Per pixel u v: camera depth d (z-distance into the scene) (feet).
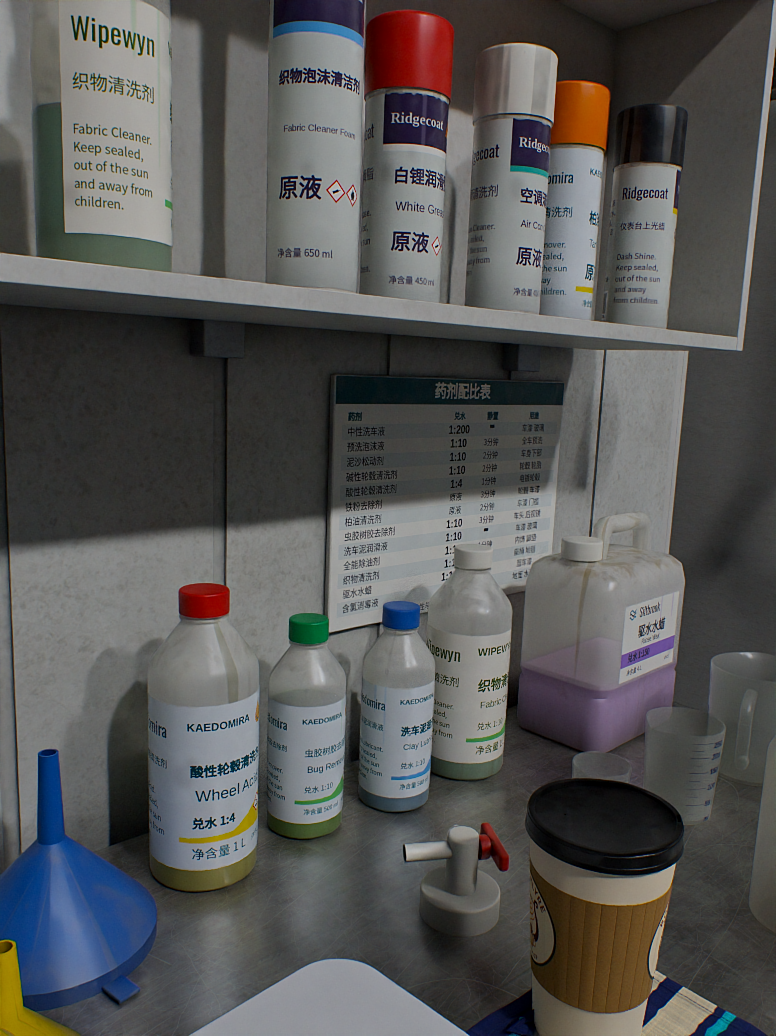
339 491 2.806
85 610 2.322
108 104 1.556
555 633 3.131
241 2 2.230
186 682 2.095
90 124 1.554
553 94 2.376
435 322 2.042
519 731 3.283
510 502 3.389
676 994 1.902
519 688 3.296
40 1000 1.780
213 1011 1.802
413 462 3.006
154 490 2.400
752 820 2.683
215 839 2.177
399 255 2.224
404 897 2.219
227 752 2.151
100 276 1.497
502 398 3.260
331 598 2.856
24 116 1.931
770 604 7.252
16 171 1.938
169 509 2.440
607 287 2.939
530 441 3.411
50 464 2.197
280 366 2.610
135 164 1.599
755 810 2.747
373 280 2.259
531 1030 1.768
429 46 2.141
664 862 1.595
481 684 2.797
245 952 1.987
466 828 2.156
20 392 2.121
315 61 1.884
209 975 1.908
